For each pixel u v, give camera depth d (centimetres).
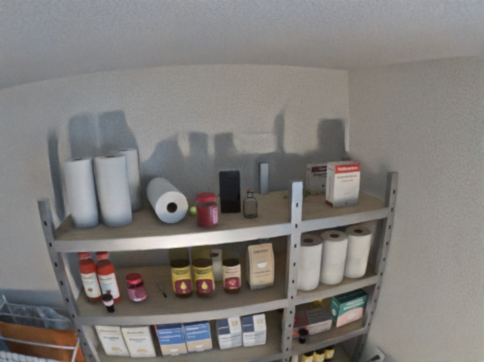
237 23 62.1
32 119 108.5
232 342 117.4
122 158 96.3
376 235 125.7
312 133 140.0
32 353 98.3
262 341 119.5
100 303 99.6
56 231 90.2
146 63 107.8
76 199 92.0
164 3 45.7
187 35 70.9
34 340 97.4
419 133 95.4
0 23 34.0
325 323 124.0
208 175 132.6
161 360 107.6
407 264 103.6
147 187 117.4
